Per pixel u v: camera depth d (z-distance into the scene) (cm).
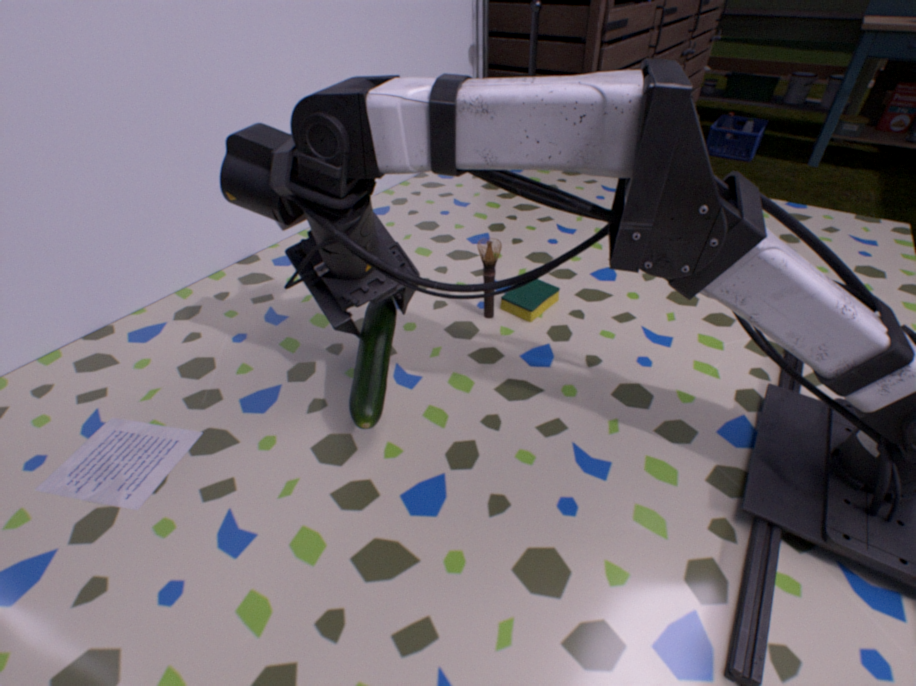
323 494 47.6
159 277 74.1
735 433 53.6
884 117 328.6
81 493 47.7
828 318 34.2
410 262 51.0
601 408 56.7
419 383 60.2
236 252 83.9
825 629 37.9
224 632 37.8
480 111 31.0
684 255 31.6
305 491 47.9
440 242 90.5
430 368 62.4
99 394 58.8
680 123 26.7
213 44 69.6
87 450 51.9
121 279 69.6
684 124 26.8
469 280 79.6
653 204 29.8
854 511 42.0
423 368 62.4
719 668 35.8
